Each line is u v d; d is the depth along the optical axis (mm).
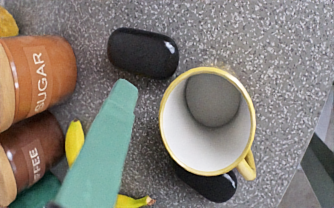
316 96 211
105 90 296
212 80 240
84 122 322
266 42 218
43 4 301
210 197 250
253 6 214
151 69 237
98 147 75
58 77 263
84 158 66
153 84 271
